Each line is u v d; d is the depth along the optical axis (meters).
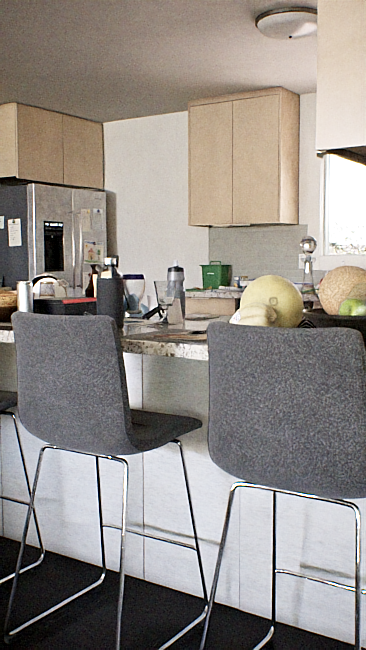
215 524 2.335
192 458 2.366
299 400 1.529
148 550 2.501
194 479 2.368
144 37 4.053
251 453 1.618
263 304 1.936
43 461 2.759
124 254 6.537
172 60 4.520
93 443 1.913
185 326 2.511
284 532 2.195
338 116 1.792
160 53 4.367
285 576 2.205
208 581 2.369
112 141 6.513
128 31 3.946
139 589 2.455
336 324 1.851
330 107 1.802
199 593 2.393
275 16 3.613
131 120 6.376
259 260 5.761
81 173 6.318
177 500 2.414
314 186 5.443
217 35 4.020
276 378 1.548
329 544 2.114
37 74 4.847
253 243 5.780
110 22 3.795
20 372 2.031
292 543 2.183
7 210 5.795
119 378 1.849
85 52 4.340
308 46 4.229
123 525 1.914
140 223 6.408
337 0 1.770
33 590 2.448
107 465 2.577
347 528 2.078
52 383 1.935
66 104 5.779
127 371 2.491
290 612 2.205
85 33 3.977
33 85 5.150
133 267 6.491
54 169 6.031
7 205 5.790
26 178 5.767
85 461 2.636
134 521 2.527
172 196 6.194
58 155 6.063
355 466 1.503
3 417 2.867
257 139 5.334
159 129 6.215
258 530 2.246
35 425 2.013
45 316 1.915
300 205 5.536
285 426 1.555
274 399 1.559
